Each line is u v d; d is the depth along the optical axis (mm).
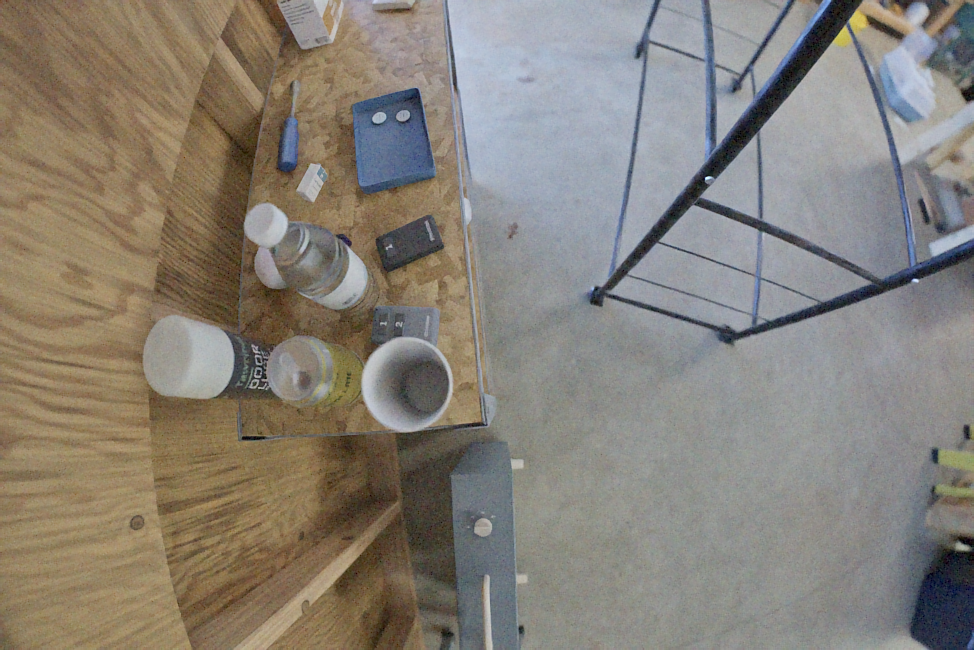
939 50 1403
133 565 210
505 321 1257
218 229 551
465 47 1514
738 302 1244
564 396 1203
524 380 1217
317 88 527
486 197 1349
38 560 117
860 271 522
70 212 198
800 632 957
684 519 1104
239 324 454
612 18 1545
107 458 219
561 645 1030
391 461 1140
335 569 619
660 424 1173
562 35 1518
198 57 347
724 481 1122
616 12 1556
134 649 166
